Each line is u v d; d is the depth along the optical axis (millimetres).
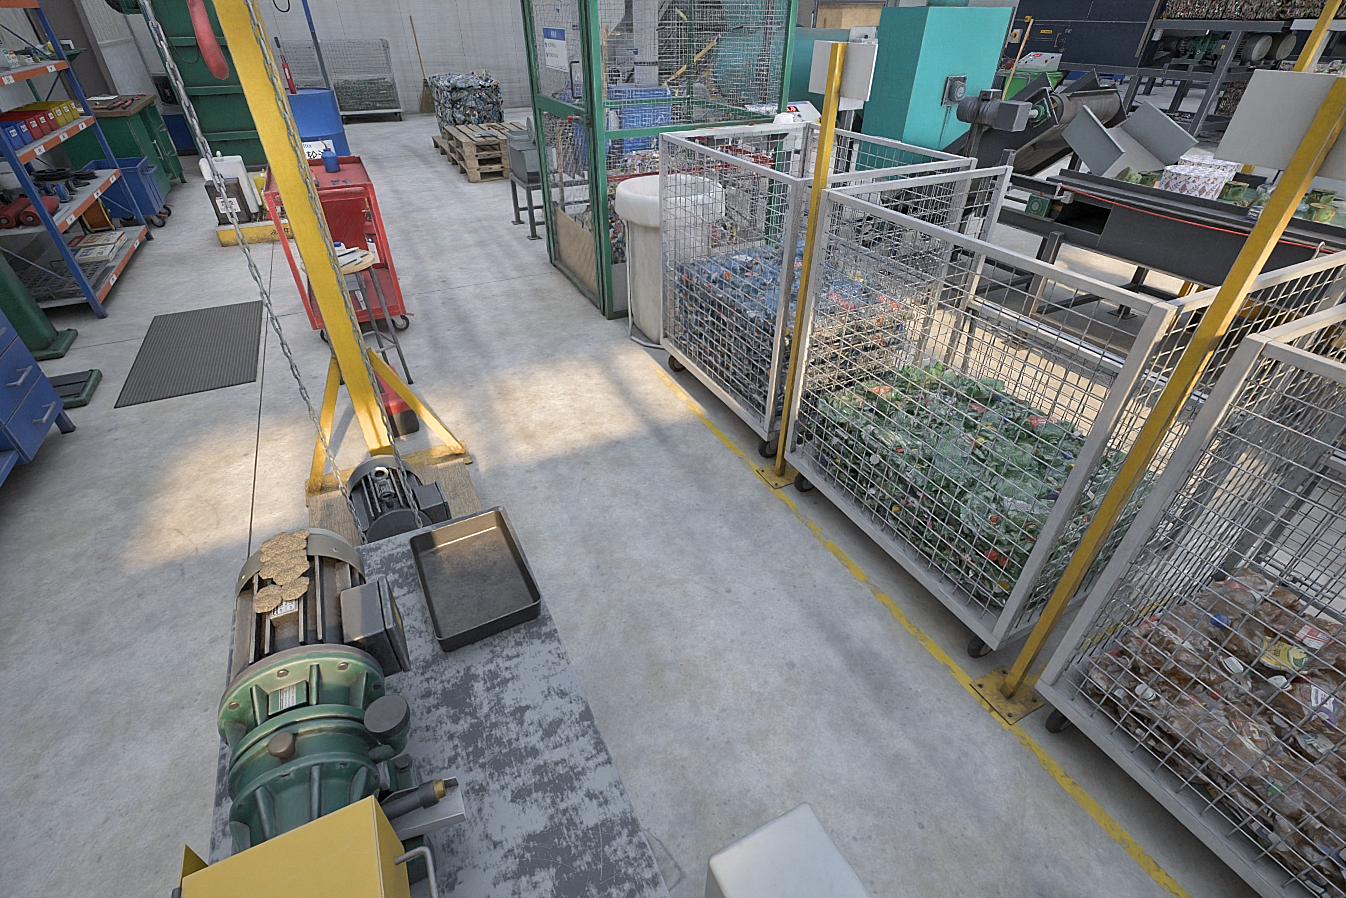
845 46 1677
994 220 2201
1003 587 1709
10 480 2517
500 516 1375
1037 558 1490
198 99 6733
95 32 7534
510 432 2812
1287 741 1332
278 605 878
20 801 1503
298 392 3097
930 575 1859
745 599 2023
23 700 1721
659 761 1588
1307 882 1189
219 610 1979
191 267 4570
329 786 717
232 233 4935
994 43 3991
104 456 2652
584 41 3048
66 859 1401
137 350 3468
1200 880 1375
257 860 617
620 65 9028
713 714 1694
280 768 702
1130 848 1426
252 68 1685
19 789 1526
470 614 1198
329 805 702
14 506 2386
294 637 855
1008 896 1349
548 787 936
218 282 4324
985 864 1399
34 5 4106
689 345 3080
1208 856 1414
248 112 6976
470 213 5788
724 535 2268
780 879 424
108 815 1477
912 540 1981
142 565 2137
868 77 1640
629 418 2911
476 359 3393
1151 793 1381
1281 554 2198
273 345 3525
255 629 859
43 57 4921
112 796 1513
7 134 3412
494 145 7112
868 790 1530
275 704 773
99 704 1712
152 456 2654
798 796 1518
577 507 2392
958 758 1596
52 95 5780
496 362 3365
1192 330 3731
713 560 2165
